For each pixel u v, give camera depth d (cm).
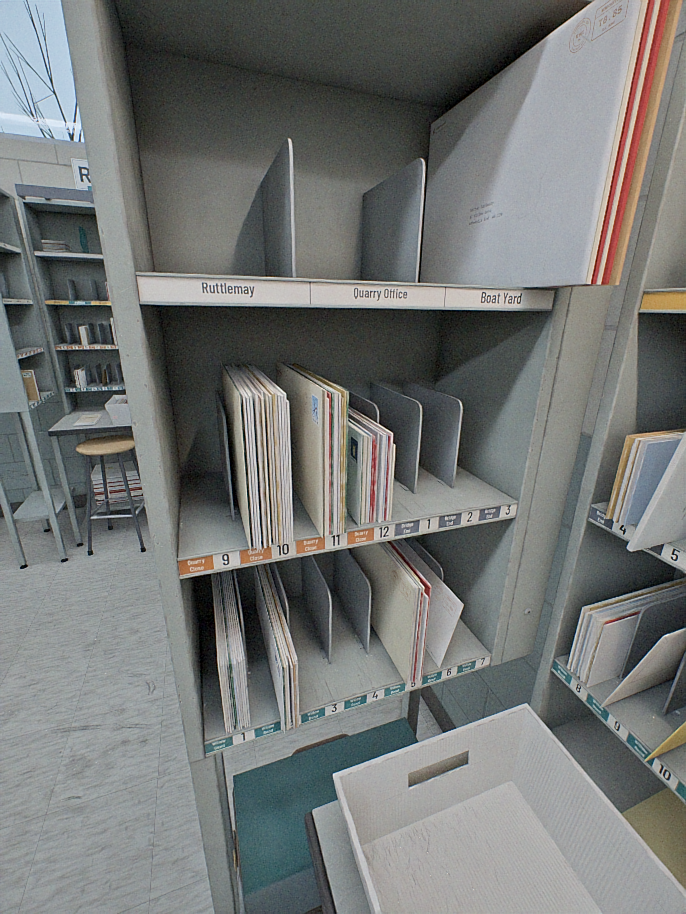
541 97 38.8
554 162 38.2
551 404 49.9
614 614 56.5
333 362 62.7
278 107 49.9
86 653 177.4
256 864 66.1
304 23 39.7
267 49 43.8
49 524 281.1
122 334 32.4
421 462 64.7
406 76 48.5
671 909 41.2
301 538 44.4
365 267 58.1
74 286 259.2
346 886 50.0
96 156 28.4
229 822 84.4
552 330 46.3
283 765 80.4
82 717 149.9
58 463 237.1
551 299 45.4
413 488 55.4
